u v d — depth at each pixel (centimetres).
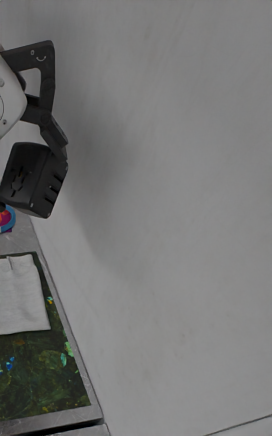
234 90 21.0
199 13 22.8
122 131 34.5
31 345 58.2
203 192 24.7
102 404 51.1
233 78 20.9
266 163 19.6
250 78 19.8
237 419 24.6
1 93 23.7
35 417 50.6
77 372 55.2
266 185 19.7
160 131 28.5
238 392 24.1
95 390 53.3
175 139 26.9
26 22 61.6
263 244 20.5
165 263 30.5
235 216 22.2
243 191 21.3
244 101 20.4
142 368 37.4
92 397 52.7
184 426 31.1
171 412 32.9
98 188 41.9
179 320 29.6
